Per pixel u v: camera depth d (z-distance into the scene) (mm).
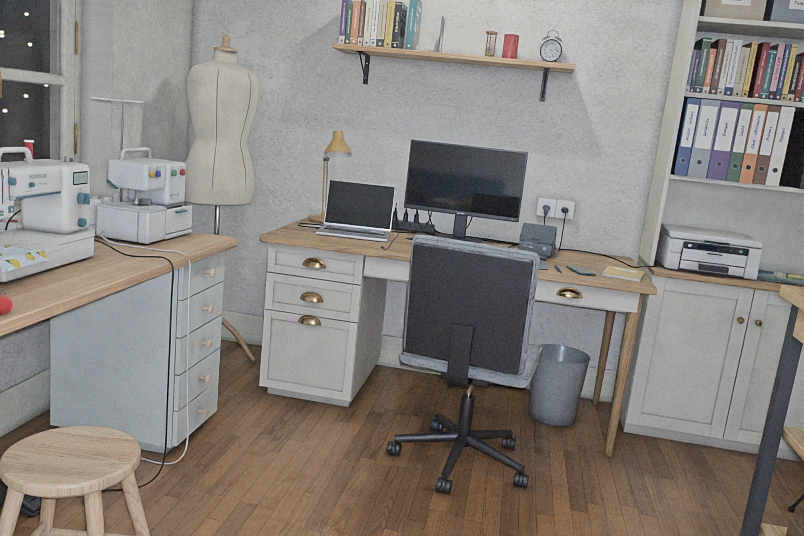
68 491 1457
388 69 3395
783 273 3052
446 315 2337
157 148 3356
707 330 2949
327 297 2961
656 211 3036
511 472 2656
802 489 2766
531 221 3405
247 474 2442
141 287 2393
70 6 2812
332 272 2936
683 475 2779
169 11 3293
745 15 2811
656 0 3125
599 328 3441
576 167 3320
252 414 2921
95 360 2480
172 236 2516
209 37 3528
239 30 3493
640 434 3126
